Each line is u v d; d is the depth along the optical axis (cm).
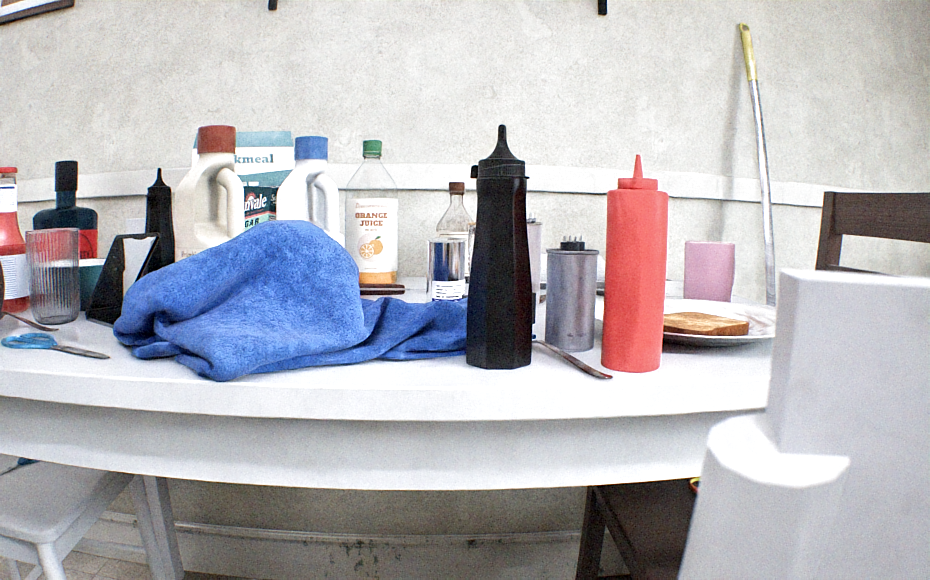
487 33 124.6
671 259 133.0
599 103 127.7
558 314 60.4
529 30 124.9
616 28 125.7
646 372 52.7
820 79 129.4
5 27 116.2
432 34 124.0
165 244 94.5
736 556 8.5
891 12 127.7
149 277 54.1
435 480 53.7
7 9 114.7
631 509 86.6
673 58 127.2
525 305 53.8
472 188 127.4
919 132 132.5
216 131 74.0
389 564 137.3
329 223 93.8
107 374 47.4
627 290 51.8
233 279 55.2
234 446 52.3
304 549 135.7
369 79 124.6
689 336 57.7
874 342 8.1
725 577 8.7
